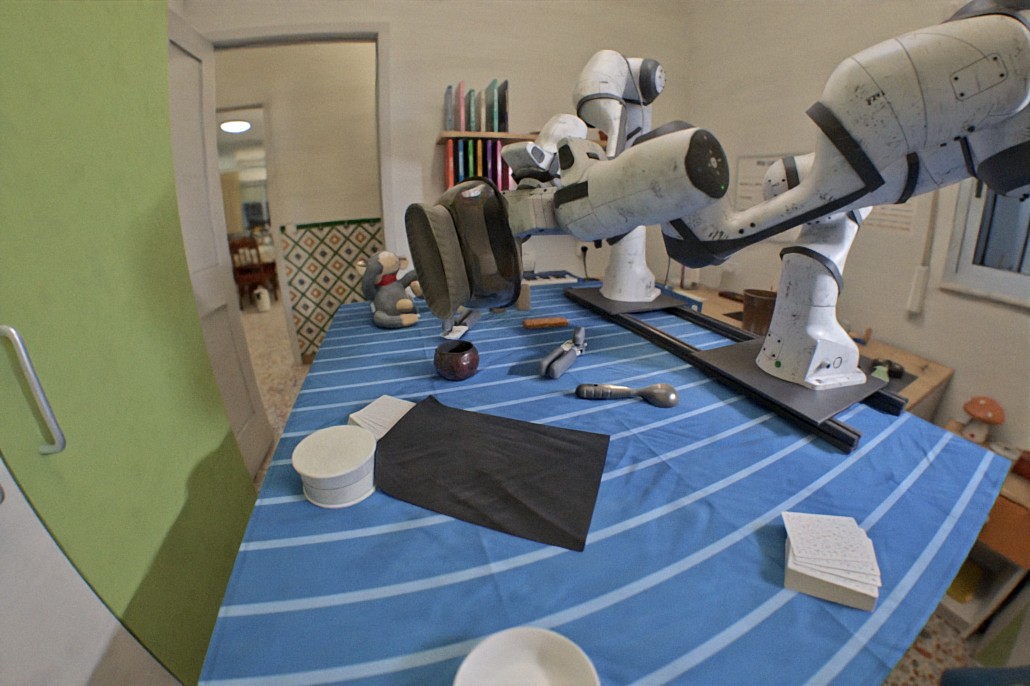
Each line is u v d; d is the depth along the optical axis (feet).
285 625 0.767
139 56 1.188
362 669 0.690
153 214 1.452
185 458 1.549
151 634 0.943
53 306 0.833
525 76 5.549
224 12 3.760
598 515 1.229
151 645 0.920
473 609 0.884
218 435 1.953
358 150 8.097
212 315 4.333
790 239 5.084
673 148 1.000
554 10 5.313
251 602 0.810
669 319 3.425
